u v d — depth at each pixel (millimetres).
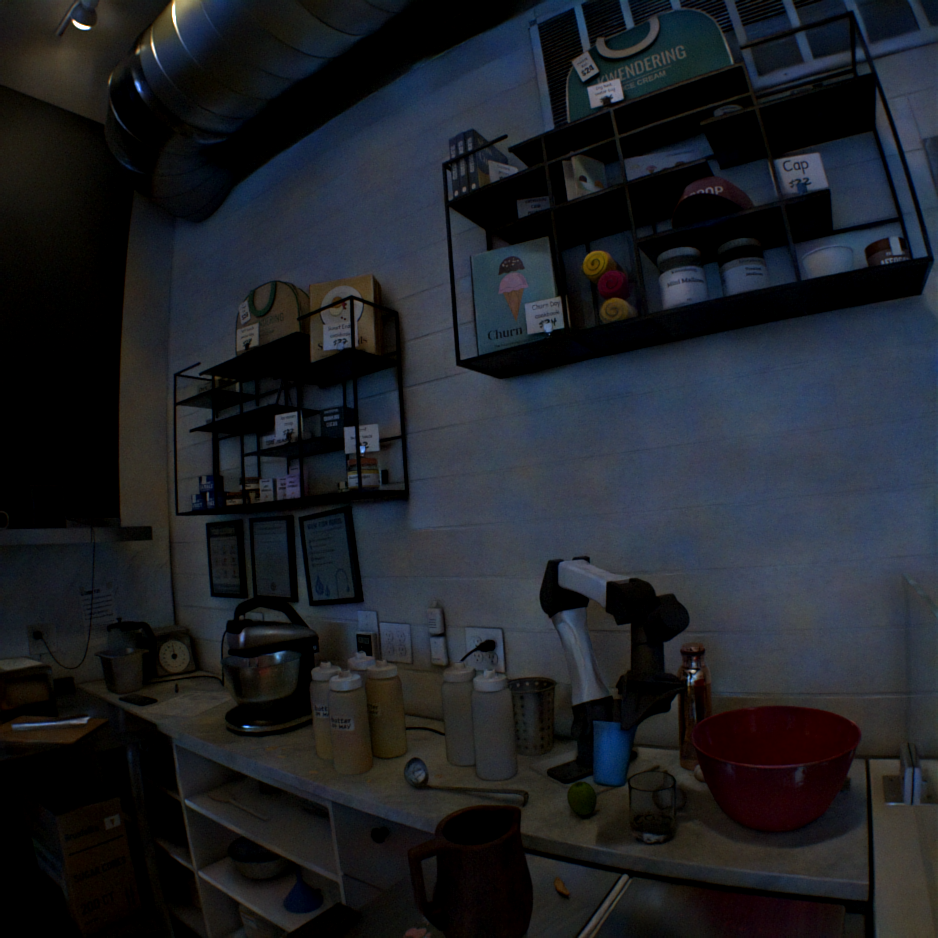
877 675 997
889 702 979
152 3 1679
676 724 1224
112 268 2311
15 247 1943
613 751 847
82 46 1790
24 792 1478
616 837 871
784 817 764
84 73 1931
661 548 1266
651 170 1196
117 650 1974
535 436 1452
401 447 1695
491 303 1317
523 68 1498
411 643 1654
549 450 1429
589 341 1249
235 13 1387
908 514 983
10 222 1923
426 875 826
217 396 2033
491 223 1500
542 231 1325
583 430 1380
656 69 1116
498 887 620
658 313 1082
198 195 2229
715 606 1193
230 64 1532
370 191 1813
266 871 1513
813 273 959
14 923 1162
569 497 1395
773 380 1139
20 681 1606
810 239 1084
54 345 2081
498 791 1049
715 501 1202
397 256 1732
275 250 2085
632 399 1314
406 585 1670
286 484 1724
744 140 1085
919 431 975
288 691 1551
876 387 1023
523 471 1468
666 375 1270
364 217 1823
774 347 1139
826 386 1079
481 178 1363
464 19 1625
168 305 2551
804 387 1104
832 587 1060
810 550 1088
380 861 1112
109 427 2266
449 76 1649
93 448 2199
